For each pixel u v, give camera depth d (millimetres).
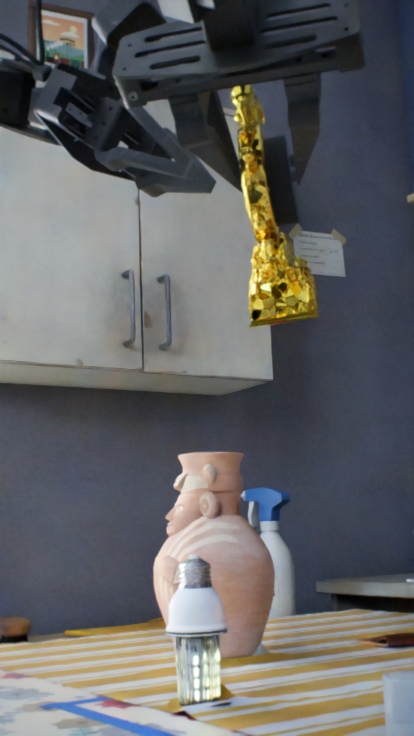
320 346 2128
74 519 1730
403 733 522
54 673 915
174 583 959
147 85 561
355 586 1701
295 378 2072
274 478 1992
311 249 2165
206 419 1926
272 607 1624
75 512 1734
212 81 547
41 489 1706
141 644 1139
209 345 1721
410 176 2395
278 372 2050
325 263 2181
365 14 2415
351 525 2082
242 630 957
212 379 1746
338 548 2051
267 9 550
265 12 549
